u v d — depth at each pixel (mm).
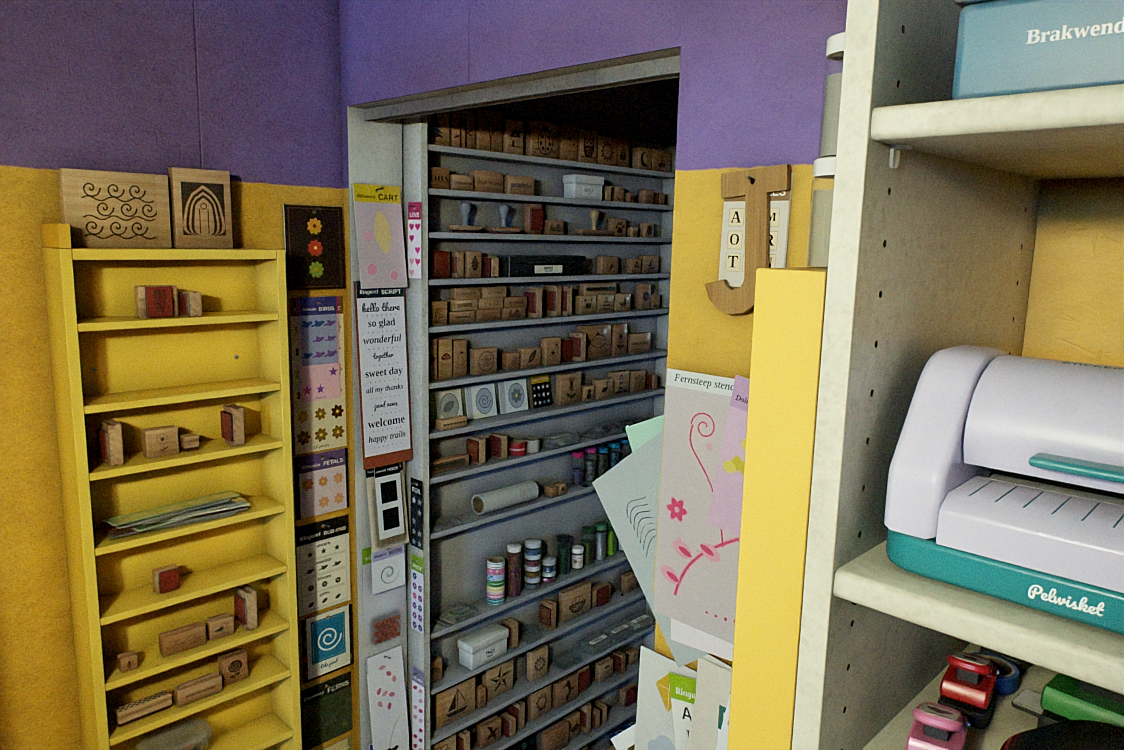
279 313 1395
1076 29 428
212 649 1389
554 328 2002
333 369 1584
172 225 1312
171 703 1375
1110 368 486
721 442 979
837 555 520
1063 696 607
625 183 2119
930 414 520
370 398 1614
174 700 1387
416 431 1684
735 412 959
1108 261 701
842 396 501
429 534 1729
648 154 2111
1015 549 469
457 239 1753
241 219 1422
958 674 640
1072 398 479
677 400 1020
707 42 958
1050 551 456
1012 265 700
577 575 2093
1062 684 620
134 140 1284
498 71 1216
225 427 1388
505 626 1974
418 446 1685
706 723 1029
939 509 503
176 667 1435
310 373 1550
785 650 552
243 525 1490
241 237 1426
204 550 1444
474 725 1983
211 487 1438
